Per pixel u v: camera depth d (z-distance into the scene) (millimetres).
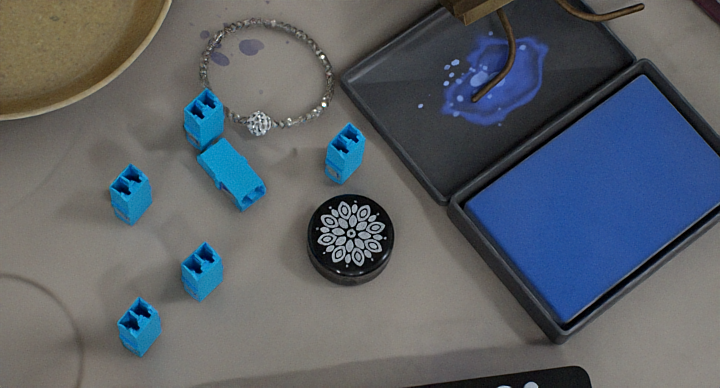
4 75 589
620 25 625
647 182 582
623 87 608
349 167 576
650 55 620
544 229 571
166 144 589
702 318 576
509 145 596
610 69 613
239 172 575
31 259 566
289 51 609
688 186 582
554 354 566
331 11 617
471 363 562
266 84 602
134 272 567
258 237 576
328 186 586
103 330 557
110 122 591
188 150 588
